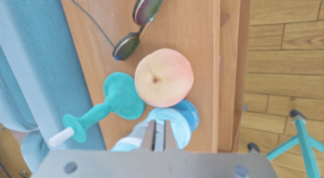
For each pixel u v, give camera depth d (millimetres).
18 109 444
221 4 489
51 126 432
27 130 473
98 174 85
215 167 88
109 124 424
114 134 431
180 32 246
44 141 496
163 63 206
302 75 793
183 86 216
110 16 292
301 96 828
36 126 489
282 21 749
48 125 438
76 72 414
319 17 689
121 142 200
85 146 460
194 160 91
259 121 973
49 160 92
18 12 318
